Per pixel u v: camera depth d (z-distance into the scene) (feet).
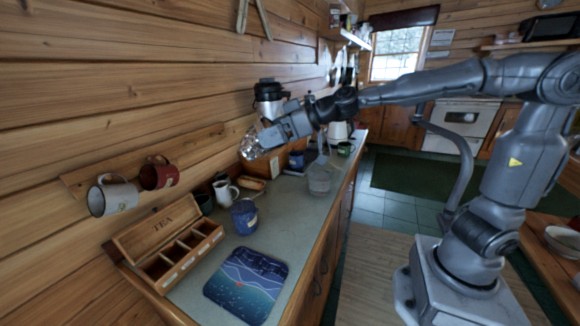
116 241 1.567
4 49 1.199
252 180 2.992
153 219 1.864
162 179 1.904
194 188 2.622
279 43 3.922
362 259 2.240
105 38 1.600
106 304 1.934
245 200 2.219
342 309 1.787
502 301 1.297
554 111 0.888
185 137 2.336
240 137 3.333
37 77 1.328
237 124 3.209
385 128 11.116
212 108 2.697
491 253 1.180
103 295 1.899
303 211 2.488
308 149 4.199
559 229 4.292
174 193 2.396
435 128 2.100
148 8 1.832
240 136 3.329
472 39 9.493
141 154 1.935
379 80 12.363
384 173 8.783
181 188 2.472
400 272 1.931
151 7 1.852
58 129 1.453
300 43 4.749
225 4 2.600
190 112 2.405
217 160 2.946
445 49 10.093
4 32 1.189
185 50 2.217
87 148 1.615
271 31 3.615
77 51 1.473
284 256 1.900
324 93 7.144
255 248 2.003
